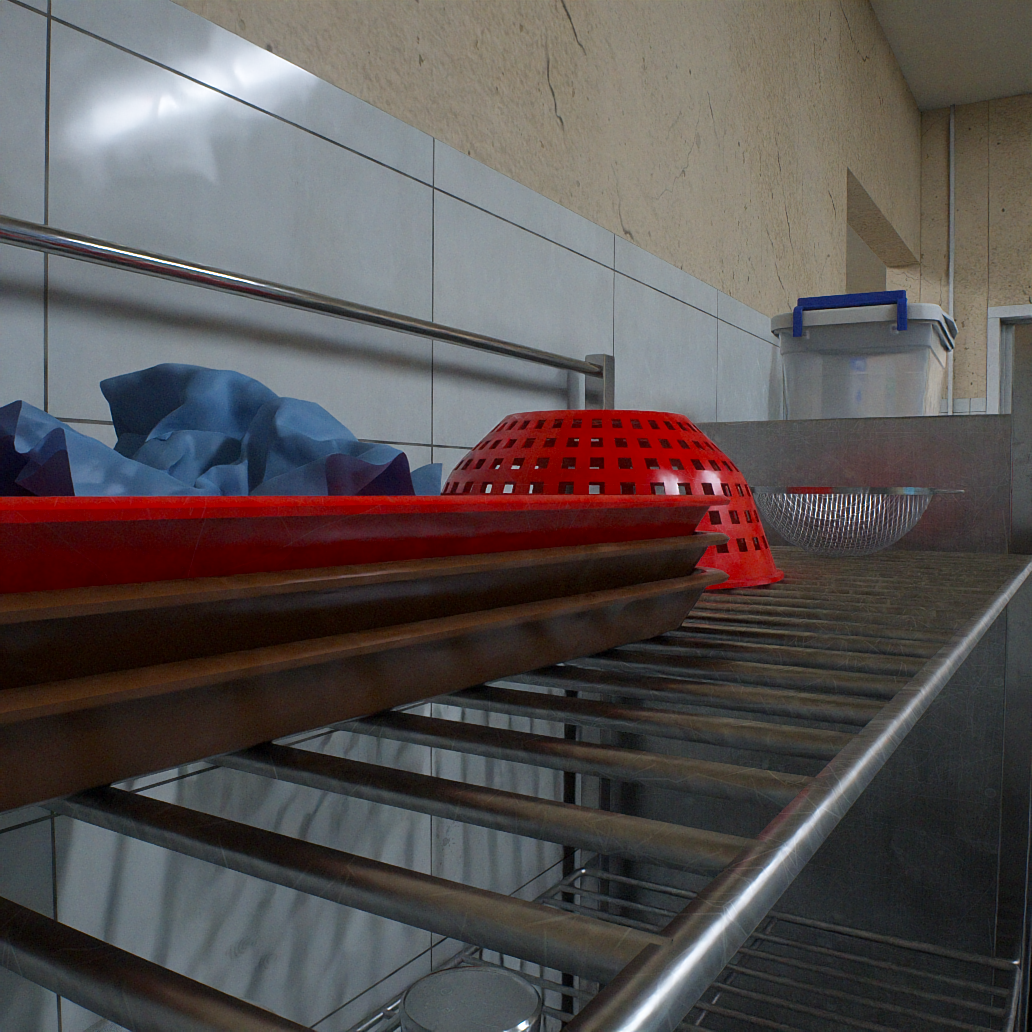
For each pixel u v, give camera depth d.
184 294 0.668
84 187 0.598
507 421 0.639
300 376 0.769
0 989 0.561
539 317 1.093
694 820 1.149
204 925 0.695
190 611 0.179
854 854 1.051
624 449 0.581
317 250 0.781
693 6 1.492
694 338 1.509
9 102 0.553
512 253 1.040
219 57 0.687
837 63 2.316
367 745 0.850
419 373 0.903
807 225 2.093
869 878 1.043
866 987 1.047
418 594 0.236
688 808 1.153
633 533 0.334
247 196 0.715
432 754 0.935
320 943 0.803
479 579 0.255
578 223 1.168
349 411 0.820
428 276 0.911
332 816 0.812
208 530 0.182
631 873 1.195
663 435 0.600
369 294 0.839
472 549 0.258
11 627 0.150
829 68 2.248
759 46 1.783
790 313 1.210
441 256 0.928
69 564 0.161
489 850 1.028
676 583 0.343
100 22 0.603
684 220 1.474
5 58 0.550
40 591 0.153
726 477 0.605
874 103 2.705
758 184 1.789
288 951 0.770
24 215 0.565
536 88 1.083
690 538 0.352
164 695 0.174
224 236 0.697
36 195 0.571
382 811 0.870
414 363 0.896
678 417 0.629
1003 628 0.967
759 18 1.781
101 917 0.621
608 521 0.314
